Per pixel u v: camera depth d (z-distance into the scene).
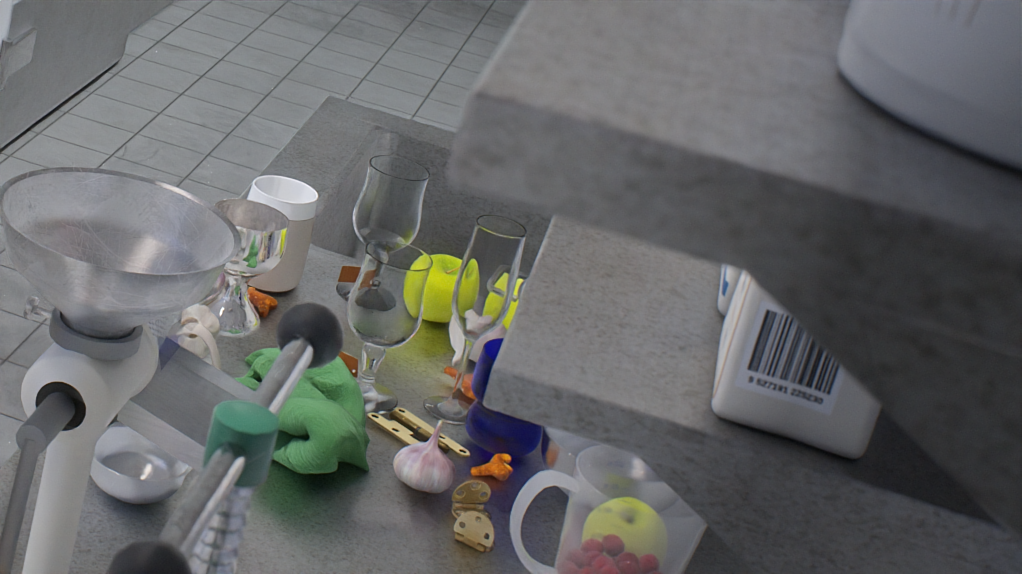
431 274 2.263
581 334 1.090
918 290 0.436
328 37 6.425
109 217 1.561
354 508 1.863
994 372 0.492
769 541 1.068
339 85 5.981
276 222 2.176
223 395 1.685
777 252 0.444
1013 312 0.431
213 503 0.768
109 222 1.560
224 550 0.834
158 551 0.709
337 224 2.714
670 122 0.461
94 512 1.768
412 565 1.789
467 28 6.848
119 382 1.488
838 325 0.500
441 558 1.810
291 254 2.262
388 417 2.049
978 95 0.479
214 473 0.785
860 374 0.502
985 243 0.430
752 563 1.075
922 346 0.495
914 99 0.494
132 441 1.846
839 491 0.992
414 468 1.897
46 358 1.475
